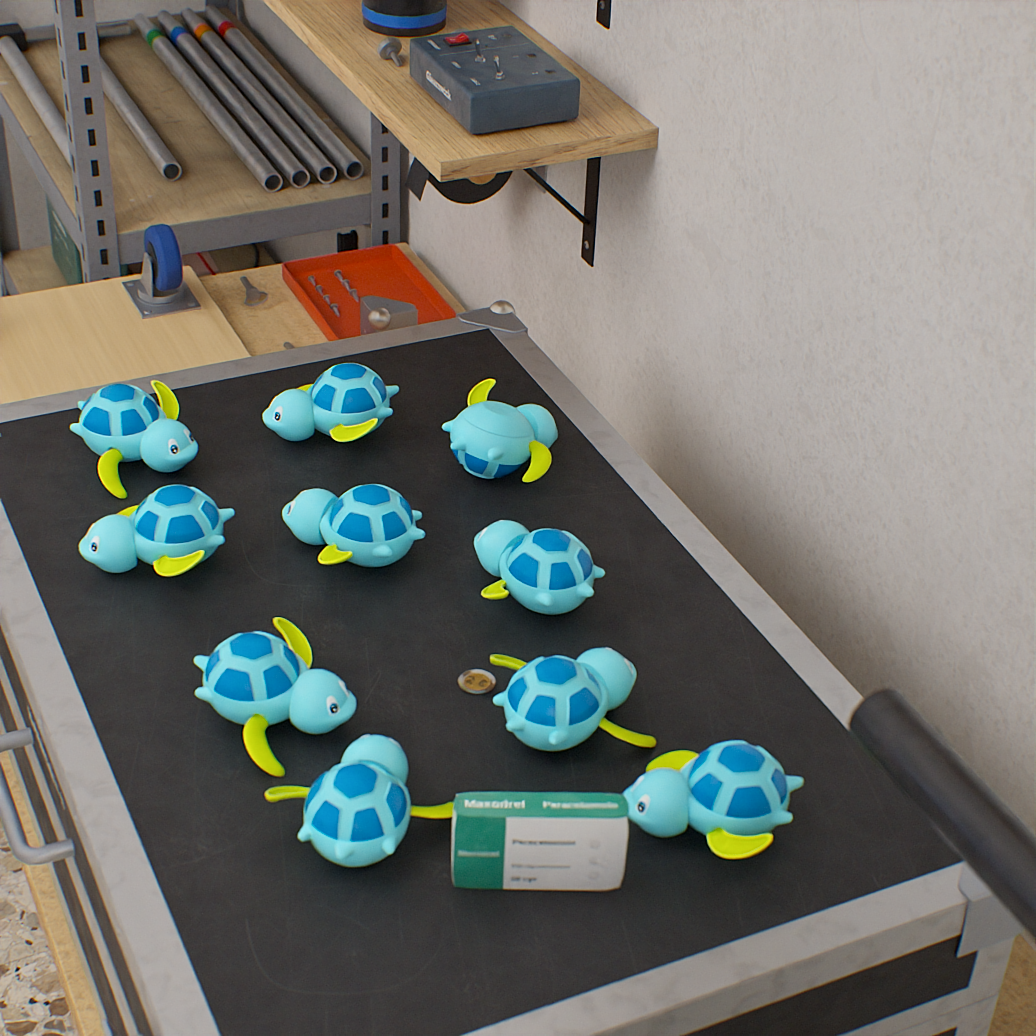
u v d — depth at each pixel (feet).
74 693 4.059
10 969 7.491
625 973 3.470
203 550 4.389
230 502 4.688
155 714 4.016
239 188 7.541
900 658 4.980
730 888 3.659
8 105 8.160
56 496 4.680
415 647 4.240
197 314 6.919
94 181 6.999
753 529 5.575
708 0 5.146
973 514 4.533
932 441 4.624
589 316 6.309
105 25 8.768
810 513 5.247
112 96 8.102
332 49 5.985
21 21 9.097
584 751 3.972
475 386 4.942
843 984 3.623
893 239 4.589
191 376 5.183
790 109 4.886
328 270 7.365
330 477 4.799
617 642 4.283
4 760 4.992
